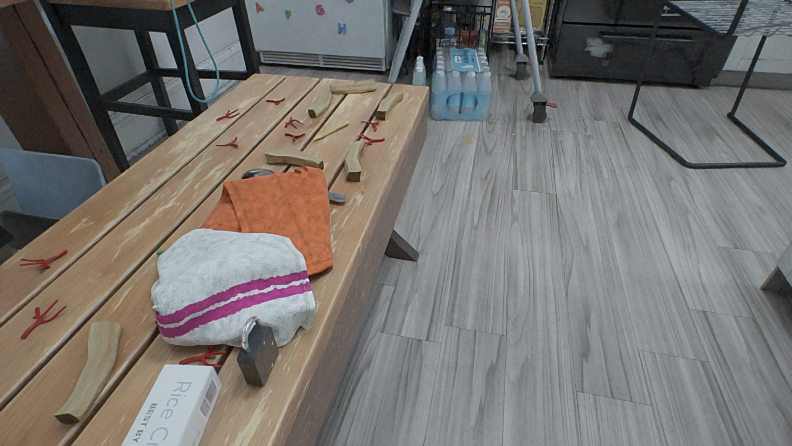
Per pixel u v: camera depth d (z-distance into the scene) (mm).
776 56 1981
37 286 503
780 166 1570
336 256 538
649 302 1091
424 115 953
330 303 479
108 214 609
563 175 1549
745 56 2008
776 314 1058
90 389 385
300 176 568
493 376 936
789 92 2100
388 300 1105
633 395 899
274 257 446
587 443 824
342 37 2184
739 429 842
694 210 1383
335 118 841
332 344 497
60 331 453
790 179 1515
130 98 1658
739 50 1994
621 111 1954
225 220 542
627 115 1922
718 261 1202
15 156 975
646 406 880
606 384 918
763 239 1272
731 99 2044
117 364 422
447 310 1078
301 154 696
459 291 1126
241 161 728
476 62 1882
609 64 2110
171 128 1781
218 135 797
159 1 1089
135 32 1539
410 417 867
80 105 950
